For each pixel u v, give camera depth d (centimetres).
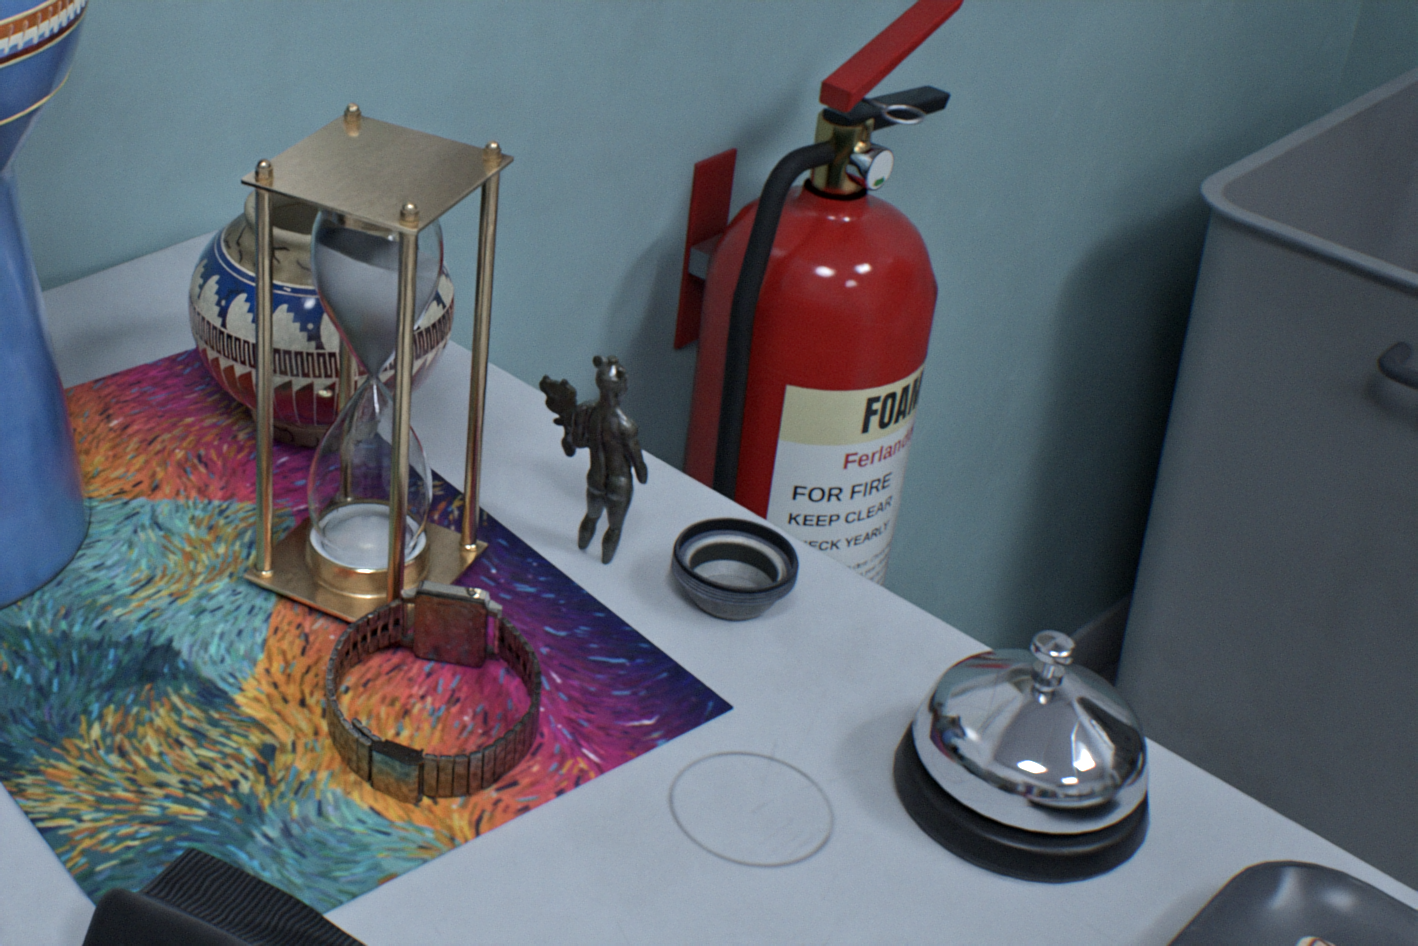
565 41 118.3
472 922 63.2
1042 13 155.2
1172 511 174.5
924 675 74.3
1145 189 180.4
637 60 123.6
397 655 74.3
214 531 80.8
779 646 75.6
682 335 138.3
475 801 67.7
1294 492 164.7
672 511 83.1
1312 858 66.5
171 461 85.1
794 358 124.4
